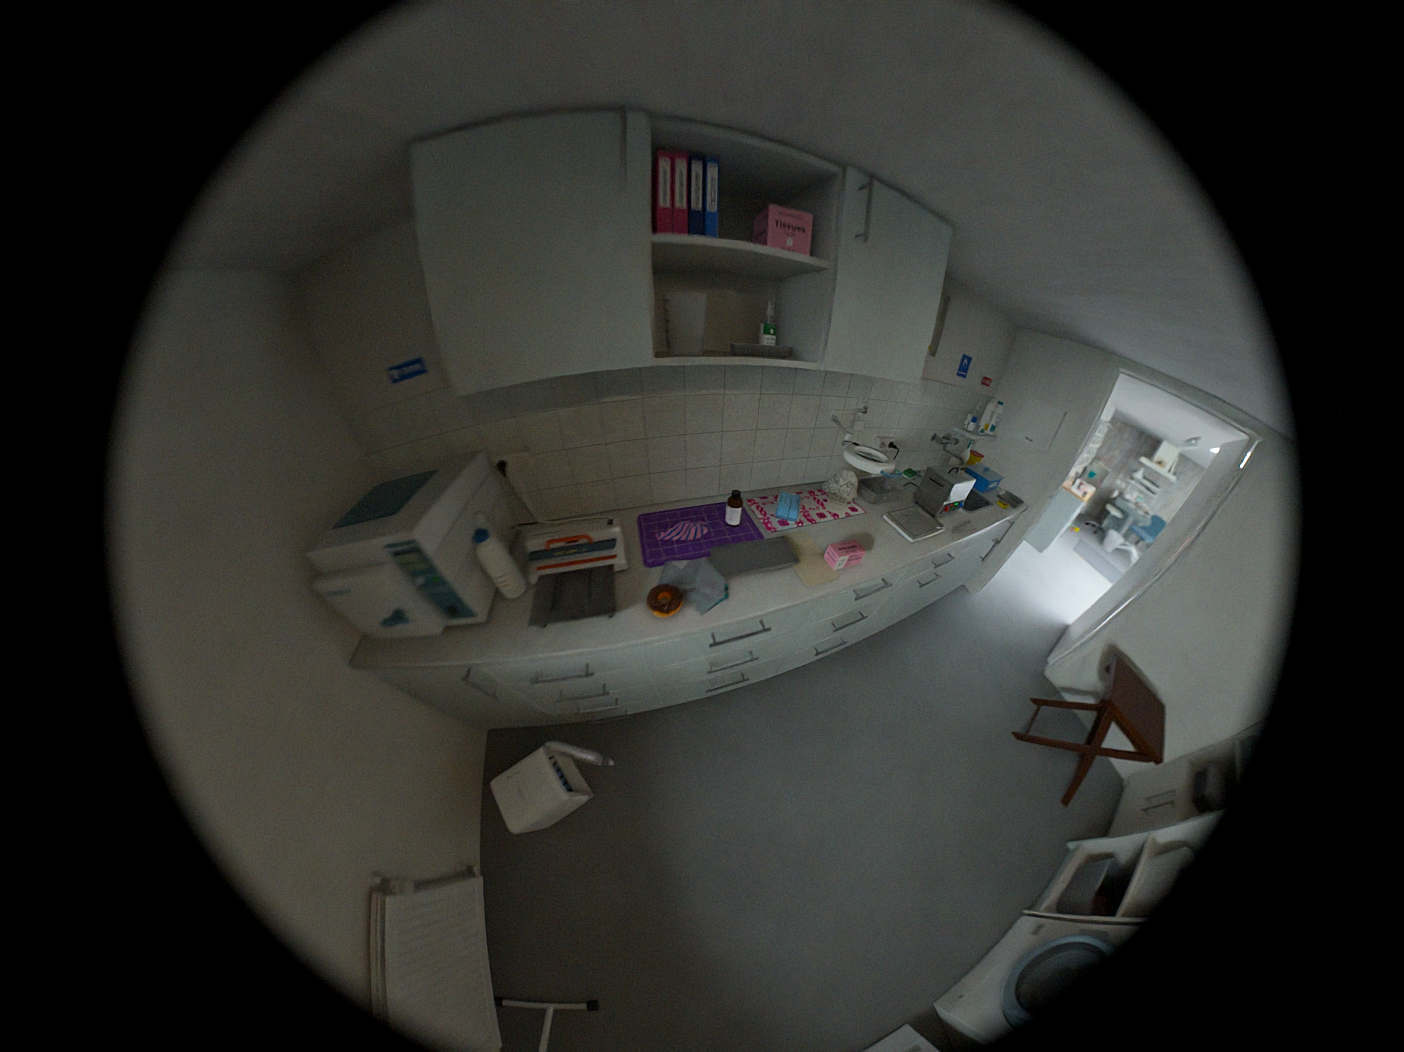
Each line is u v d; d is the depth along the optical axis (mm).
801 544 954
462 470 638
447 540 534
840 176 346
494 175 221
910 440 1347
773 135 280
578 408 827
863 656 1435
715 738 1116
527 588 765
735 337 804
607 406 853
